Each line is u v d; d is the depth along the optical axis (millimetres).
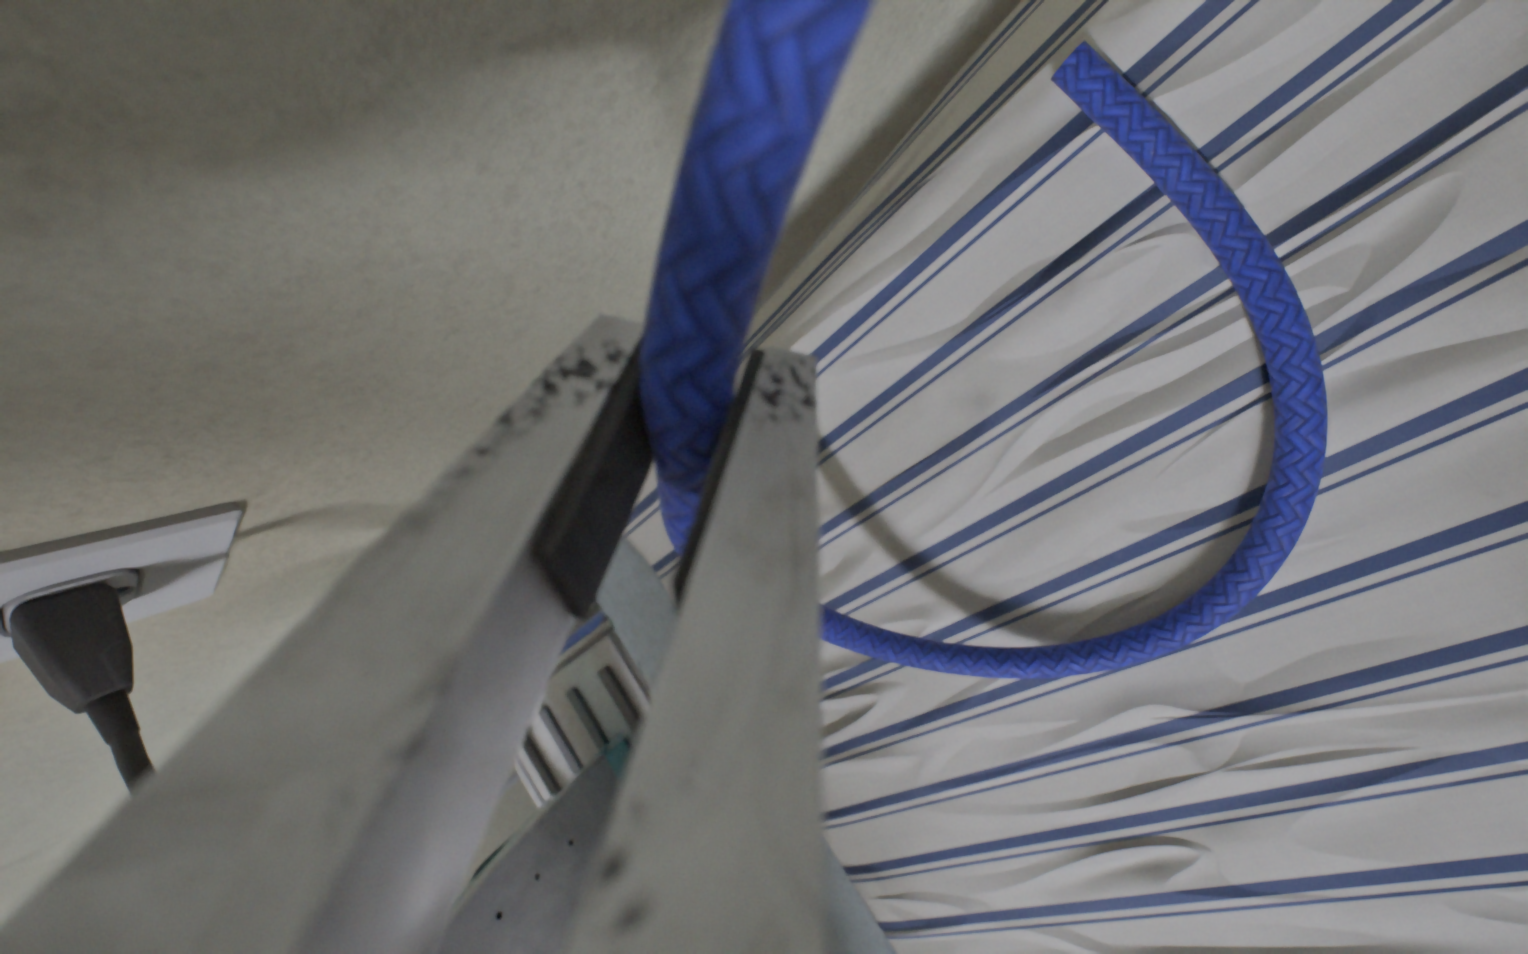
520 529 51
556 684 396
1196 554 177
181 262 115
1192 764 191
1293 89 144
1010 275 184
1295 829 180
